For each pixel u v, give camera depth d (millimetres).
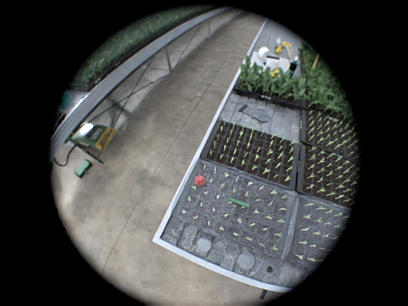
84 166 1782
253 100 1060
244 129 855
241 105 1036
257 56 1413
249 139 820
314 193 653
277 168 726
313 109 932
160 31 1816
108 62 1305
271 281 532
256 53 1450
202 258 595
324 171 706
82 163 1806
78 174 1726
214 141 763
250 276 550
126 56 1441
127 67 1484
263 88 1043
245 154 727
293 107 984
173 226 664
